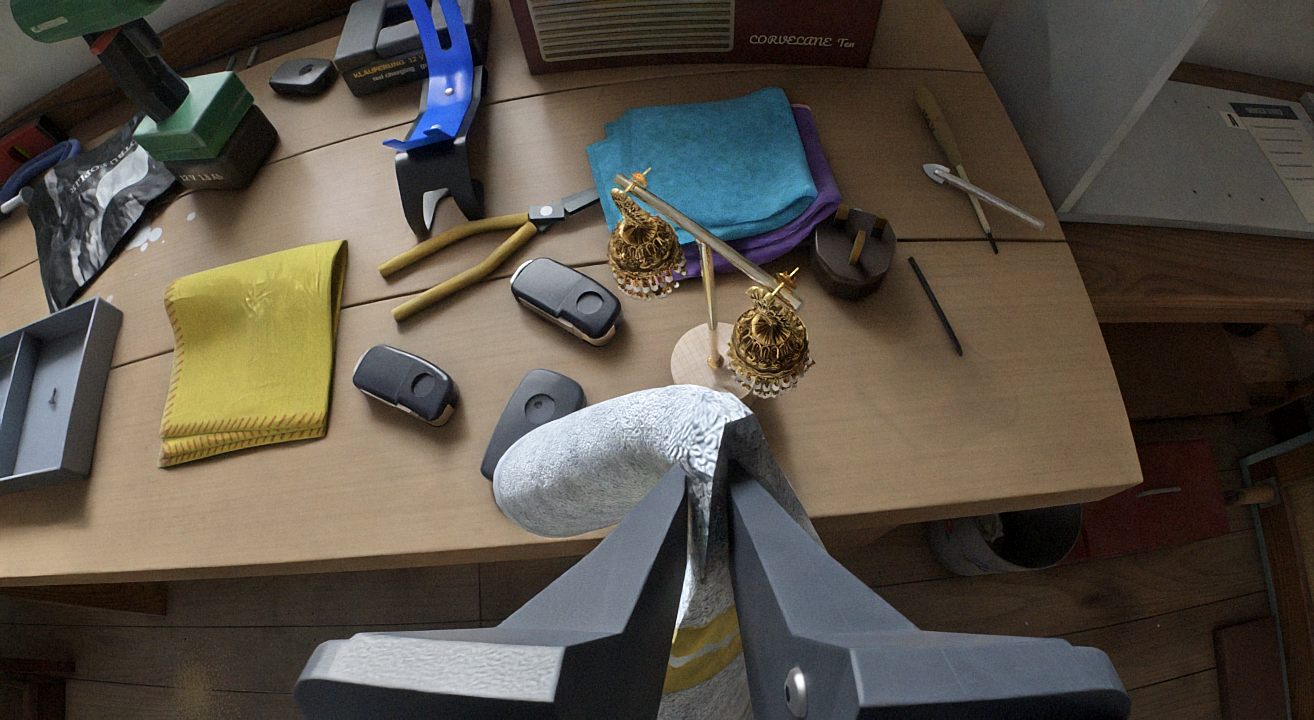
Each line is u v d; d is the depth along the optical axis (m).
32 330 0.402
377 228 0.391
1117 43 0.355
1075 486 0.295
